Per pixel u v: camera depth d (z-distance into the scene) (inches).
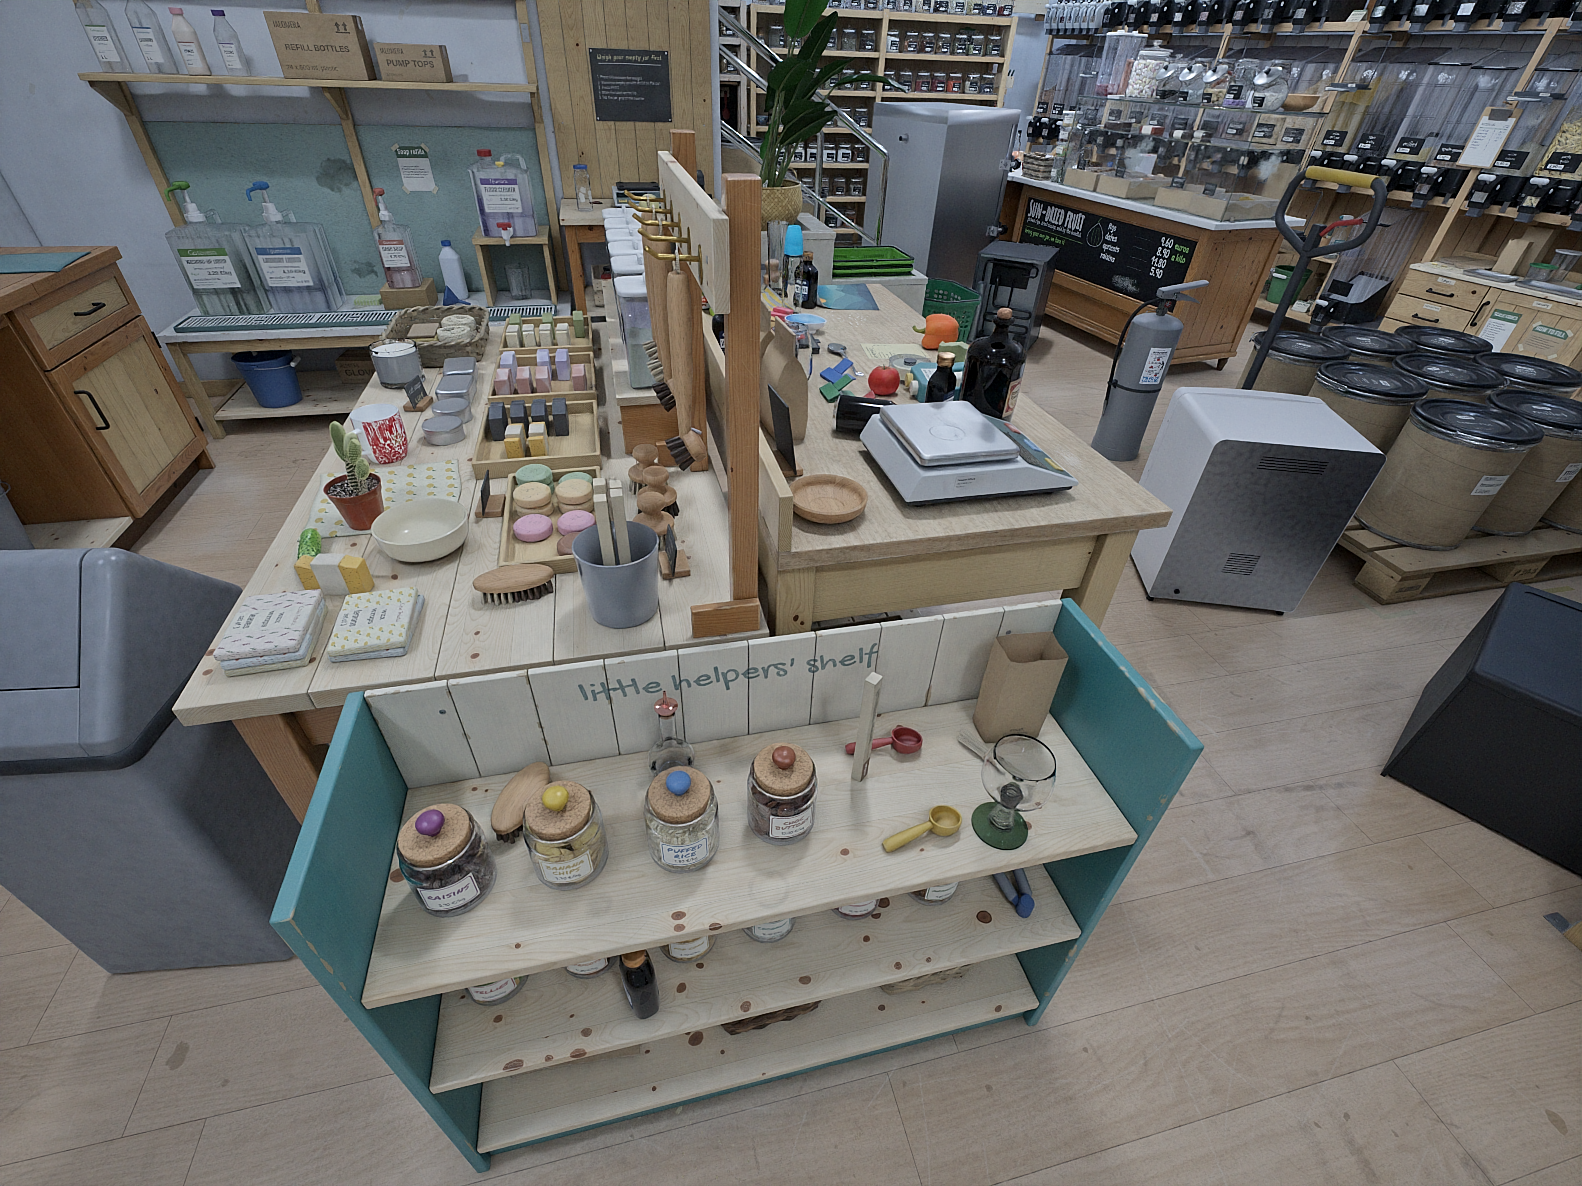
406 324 76.05
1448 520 93.08
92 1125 45.65
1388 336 119.58
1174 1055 50.90
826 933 42.82
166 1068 48.29
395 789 36.38
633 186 124.80
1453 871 63.47
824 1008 48.99
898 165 177.55
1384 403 98.17
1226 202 138.72
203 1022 50.60
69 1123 45.70
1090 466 48.47
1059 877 45.30
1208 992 54.46
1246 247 148.48
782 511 37.24
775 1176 44.69
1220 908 59.95
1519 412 92.78
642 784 38.70
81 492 90.97
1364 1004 54.12
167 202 116.91
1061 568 46.98
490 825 36.37
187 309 128.22
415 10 111.41
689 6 118.36
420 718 35.32
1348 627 91.11
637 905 33.23
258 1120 46.14
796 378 47.46
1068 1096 48.67
